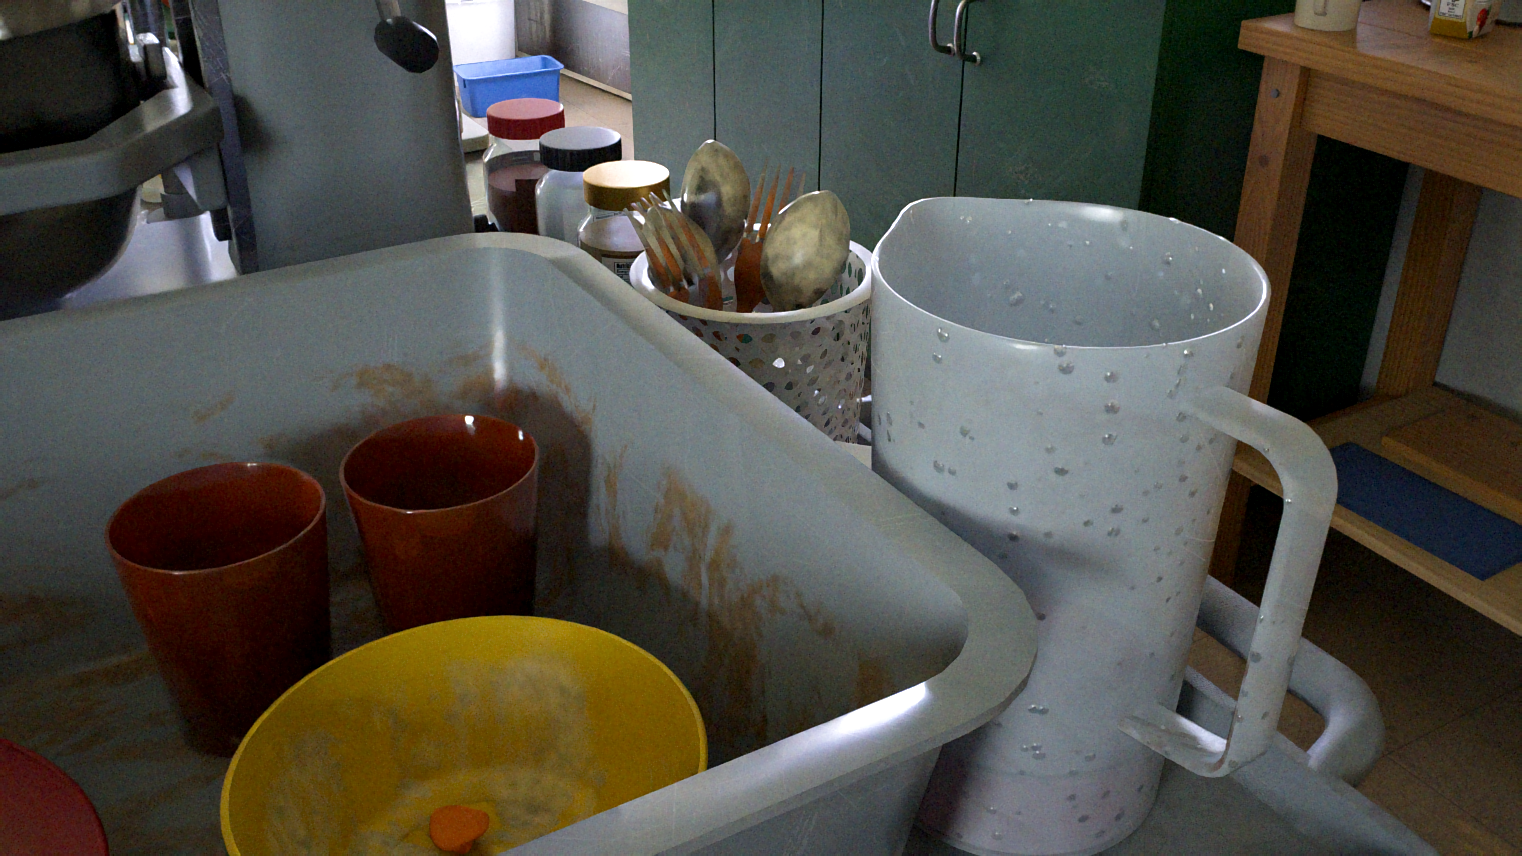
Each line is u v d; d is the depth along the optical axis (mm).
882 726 359
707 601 540
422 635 509
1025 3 2073
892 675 442
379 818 493
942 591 415
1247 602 612
